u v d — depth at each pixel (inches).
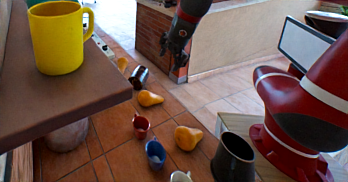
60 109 8.24
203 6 21.69
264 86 26.10
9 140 7.26
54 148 24.51
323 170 28.08
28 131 7.52
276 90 24.49
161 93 34.46
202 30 82.91
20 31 16.34
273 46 119.04
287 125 22.20
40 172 22.75
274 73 26.67
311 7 127.70
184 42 24.58
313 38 24.83
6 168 9.56
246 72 101.66
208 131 27.49
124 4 213.47
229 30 92.80
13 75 10.54
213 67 94.76
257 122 35.59
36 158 24.15
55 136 24.33
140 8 106.14
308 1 123.44
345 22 23.34
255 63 112.88
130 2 221.42
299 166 28.27
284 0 109.86
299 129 21.31
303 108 20.94
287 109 22.20
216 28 87.38
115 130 27.48
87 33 12.93
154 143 23.97
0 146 7.15
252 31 103.19
